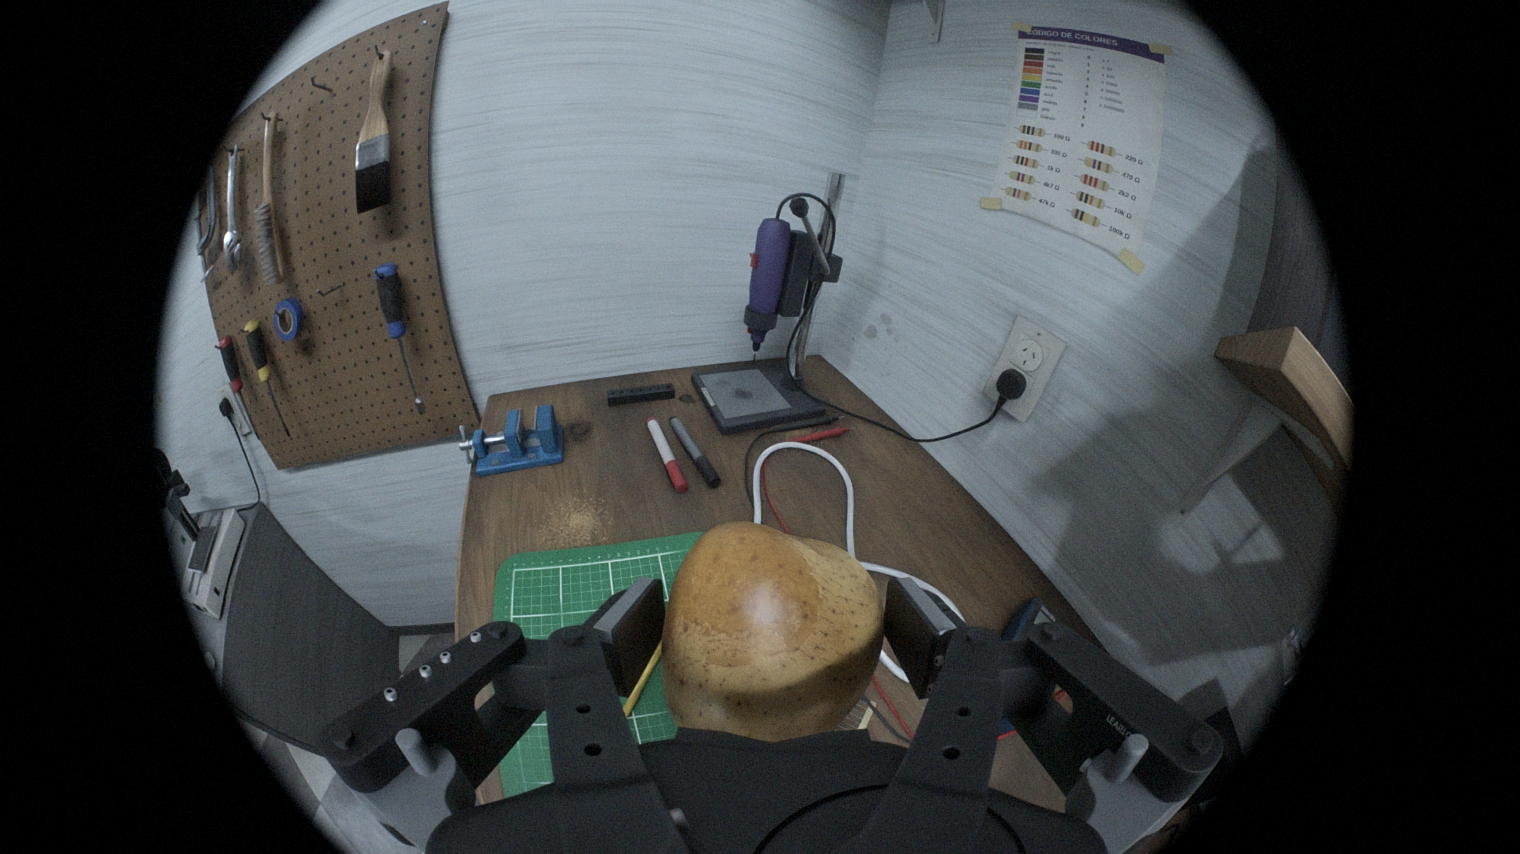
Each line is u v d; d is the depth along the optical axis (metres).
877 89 0.429
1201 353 0.149
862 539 0.377
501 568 0.269
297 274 0.178
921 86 0.356
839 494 0.430
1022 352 0.350
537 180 0.347
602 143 0.355
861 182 0.538
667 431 0.481
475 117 0.247
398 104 0.160
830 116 0.445
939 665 0.060
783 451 0.482
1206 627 0.109
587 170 0.370
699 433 0.487
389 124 0.169
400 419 0.401
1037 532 0.359
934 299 0.470
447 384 0.422
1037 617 0.259
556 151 0.334
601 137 0.349
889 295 0.549
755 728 0.069
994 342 0.395
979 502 0.447
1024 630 0.249
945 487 0.464
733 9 0.278
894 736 0.202
